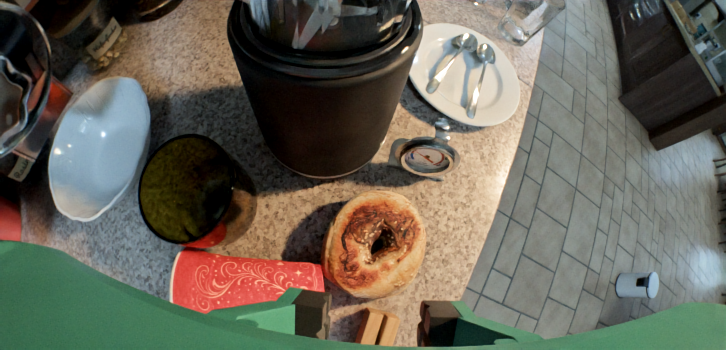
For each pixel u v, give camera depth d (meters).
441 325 0.071
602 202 1.462
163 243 0.207
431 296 0.243
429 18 0.342
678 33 1.167
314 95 0.116
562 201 1.386
